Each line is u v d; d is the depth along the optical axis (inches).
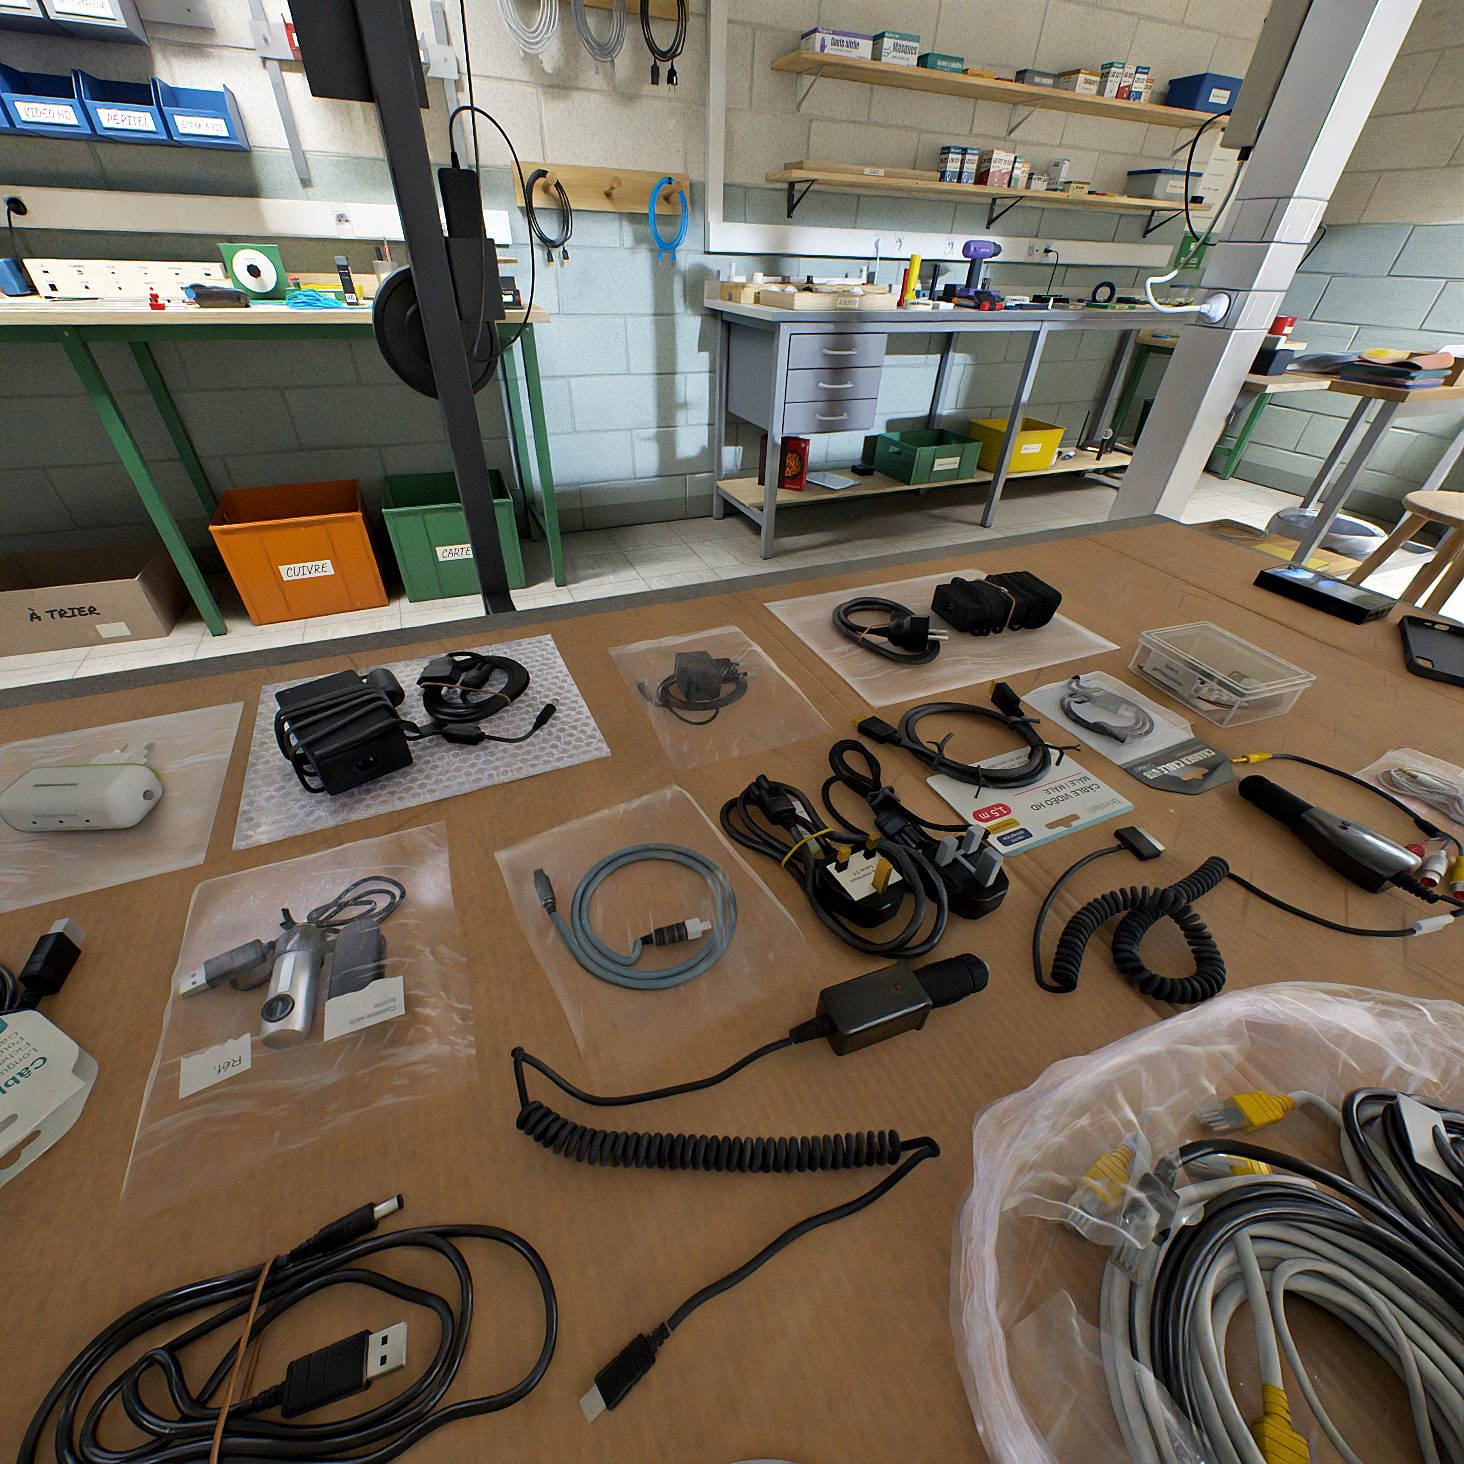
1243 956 14.84
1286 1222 10.04
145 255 76.73
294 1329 9.32
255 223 77.32
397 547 87.17
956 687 23.70
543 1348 9.14
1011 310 102.16
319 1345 9.19
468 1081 12.13
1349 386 62.47
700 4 83.58
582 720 21.15
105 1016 12.92
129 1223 10.25
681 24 82.02
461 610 90.73
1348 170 129.49
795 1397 8.92
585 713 21.47
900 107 99.07
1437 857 17.01
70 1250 9.96
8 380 78.03
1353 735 22.02
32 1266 9.79
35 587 85.87
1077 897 16.12
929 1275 10.03
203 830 16.98
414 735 20.25
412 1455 8.39
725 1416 8.75
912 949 14.41
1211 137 122.20
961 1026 13.29
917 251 110.27
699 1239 10.30
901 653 25.61
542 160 86.07
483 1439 8.52
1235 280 35.62
